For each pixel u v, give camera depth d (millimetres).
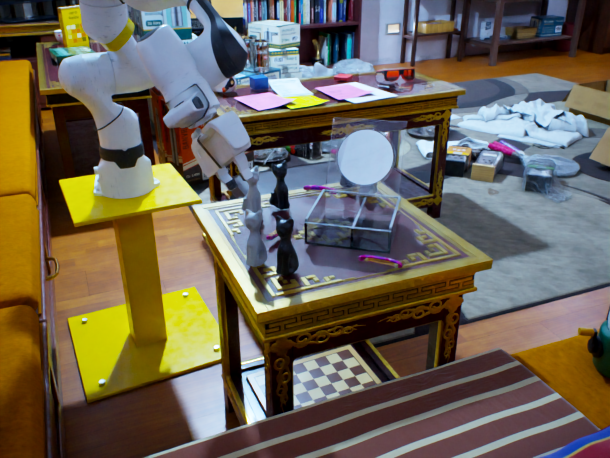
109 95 1580
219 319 1555
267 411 1228
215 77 1169
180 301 2149
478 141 3494
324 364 1643
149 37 1076
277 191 1402
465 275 1219
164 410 1676
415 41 5864
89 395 1718
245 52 1167
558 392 1079
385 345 1926
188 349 1899
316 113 2287
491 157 3219
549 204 2893
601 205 2875
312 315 1110
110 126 1607
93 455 1537
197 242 2590
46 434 1104
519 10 6466
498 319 2053
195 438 1582
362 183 1356
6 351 1207
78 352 1895
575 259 2408
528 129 3795
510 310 2095
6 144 2401
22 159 2245
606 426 1005
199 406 1688
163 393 1738
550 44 6802
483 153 3270
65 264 2430
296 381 1582
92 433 1604
